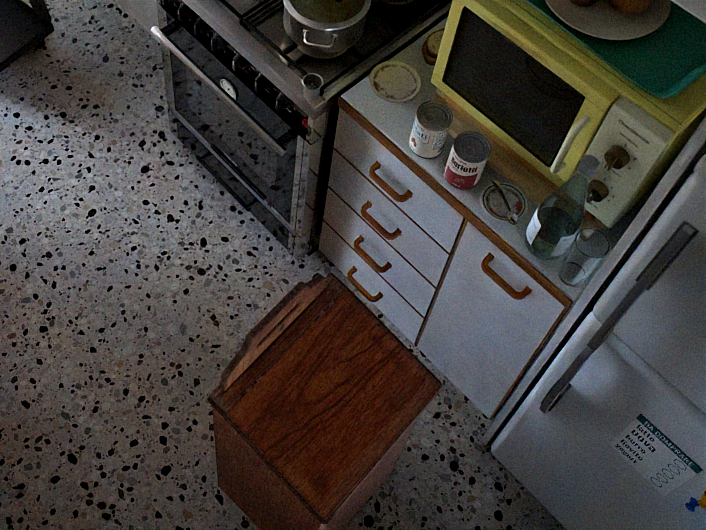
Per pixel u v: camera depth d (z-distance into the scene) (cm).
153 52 331.0
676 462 175.8
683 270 145.2
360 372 194.8
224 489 243.6
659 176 186.4
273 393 190.1
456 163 193.6
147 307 276.4
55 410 259.4
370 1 214.2
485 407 243.9
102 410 259.3
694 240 139.7
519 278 196.2
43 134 311.8
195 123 280.4
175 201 296.6
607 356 174.8
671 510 186.8
